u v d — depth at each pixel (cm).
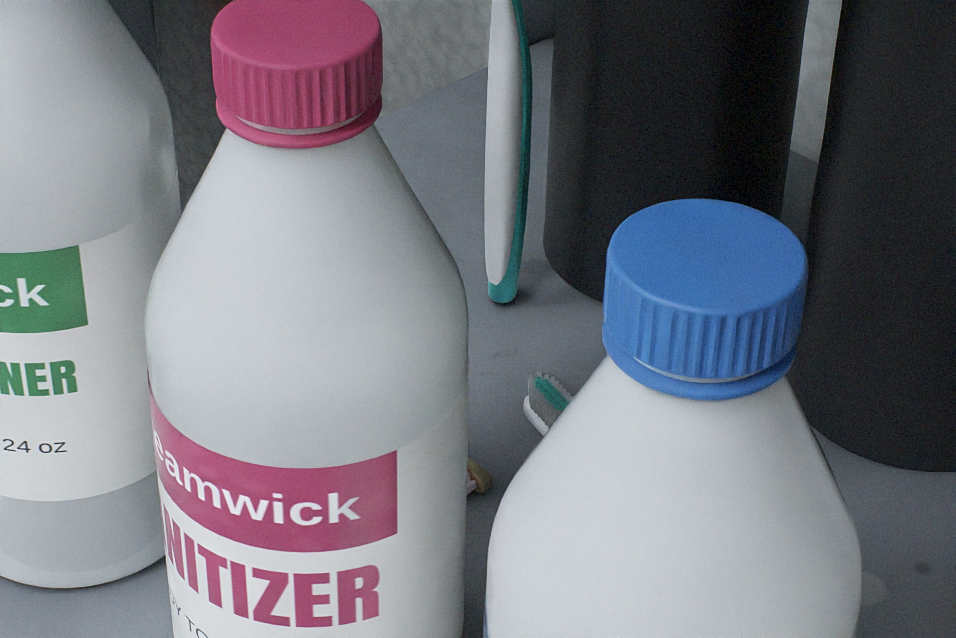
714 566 38.7
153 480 60.7
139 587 62.2
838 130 63.0
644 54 67.6
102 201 54.0
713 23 66.6
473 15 95.9
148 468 60.2
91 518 60.0
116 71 53.8
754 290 36.9
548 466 40.6
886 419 66.3
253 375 45.9
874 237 62.9
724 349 36.9
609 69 68.7
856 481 66.8
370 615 50.6
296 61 43.2
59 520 59.8
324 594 49.7
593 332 73.1
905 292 63.2
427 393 47.6
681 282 37.0
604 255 73.1
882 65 59.9
